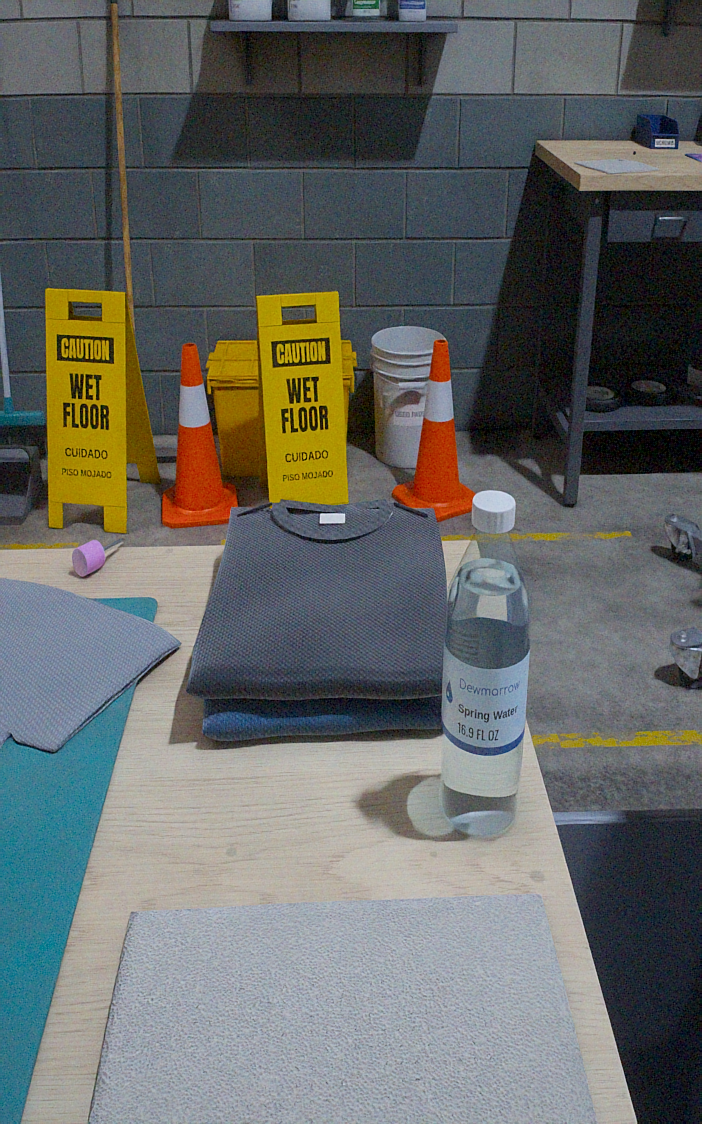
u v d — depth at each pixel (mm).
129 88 3445
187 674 888
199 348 3782
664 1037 1089
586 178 2954
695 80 3534
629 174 2957
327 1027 586
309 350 3136
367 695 796
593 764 2269
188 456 3233
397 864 698
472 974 616
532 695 2485
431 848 711
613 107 3554
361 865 697
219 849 710
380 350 3531
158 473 3489
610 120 3569
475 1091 552
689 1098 1121
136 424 3381
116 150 3515
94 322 3117
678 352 3892
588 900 1022
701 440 3886
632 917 1033
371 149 3559
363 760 791
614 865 1010
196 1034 580
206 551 1080
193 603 989
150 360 3789
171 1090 550
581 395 3236
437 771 780
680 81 3533
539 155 3511
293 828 727
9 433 3649
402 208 3638
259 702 810
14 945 632
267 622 850
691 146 3479
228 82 3455
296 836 720
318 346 3141
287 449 3159
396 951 629
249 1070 562
